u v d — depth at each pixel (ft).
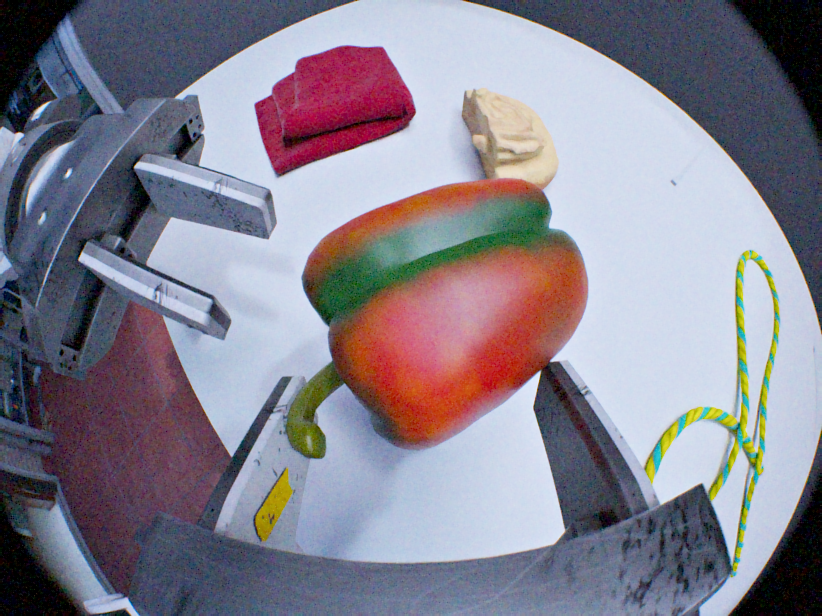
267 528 0.180
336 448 0.619
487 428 0.608
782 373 0.476
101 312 0.267
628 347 0.626
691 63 0.640
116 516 2.550
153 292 0.229
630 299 0.663
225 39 1.255
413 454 0.604
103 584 1.737
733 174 0.789
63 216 0.169
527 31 1.191
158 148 0.281
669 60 0.760
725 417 0.485
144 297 0.230
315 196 0.838
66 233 0.169
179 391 3.199
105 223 0.235
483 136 0.681
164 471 2.854
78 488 2.655
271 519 0.190
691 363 0.585
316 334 0.705
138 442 2.993
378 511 0.568
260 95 1.102
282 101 0.963
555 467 0.243
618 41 0.942
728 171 0.794
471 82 0.982
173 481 2.808
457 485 0.574
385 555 0.531
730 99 0.563
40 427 2.994
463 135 0.874
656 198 0.755
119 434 3.038
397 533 0.548
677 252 0.690
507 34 1.166
